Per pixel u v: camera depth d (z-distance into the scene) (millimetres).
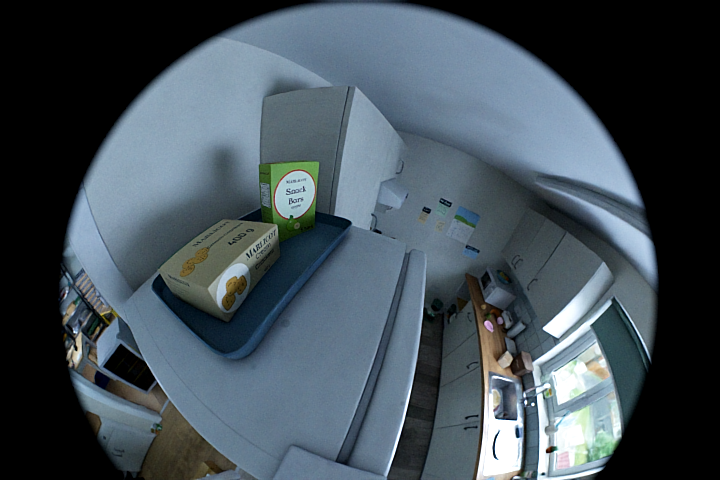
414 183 1631
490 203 1419
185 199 248
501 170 1079
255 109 255
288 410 145
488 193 1358
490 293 1642
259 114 281
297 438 127
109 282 100
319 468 102
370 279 312
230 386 144
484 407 875
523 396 874
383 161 724
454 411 1209
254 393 148
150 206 161
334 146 342
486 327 1433
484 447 659
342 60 202
